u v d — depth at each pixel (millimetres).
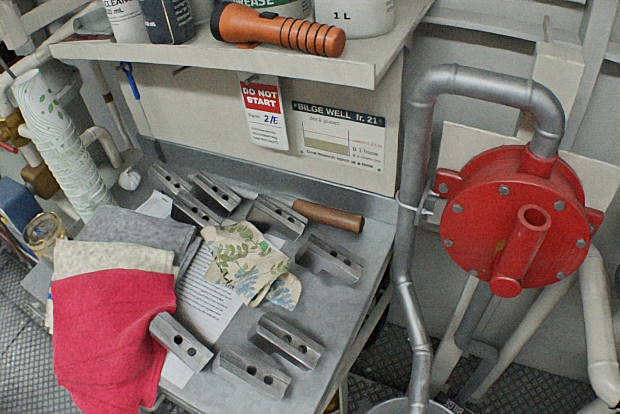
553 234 432
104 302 523
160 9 454
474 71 391
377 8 431
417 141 477
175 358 543
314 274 623
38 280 669
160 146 849
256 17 433
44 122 566
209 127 732
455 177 542
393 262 675
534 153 410
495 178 437
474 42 655
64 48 577
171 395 529
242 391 503
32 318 1631
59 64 955
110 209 683
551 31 504
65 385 506
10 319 1632
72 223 1106
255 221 678
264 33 431
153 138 846
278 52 412
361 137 584
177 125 774
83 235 647
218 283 629
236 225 695
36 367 1448
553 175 441
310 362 494
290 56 405
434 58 716
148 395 507
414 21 488
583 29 505
